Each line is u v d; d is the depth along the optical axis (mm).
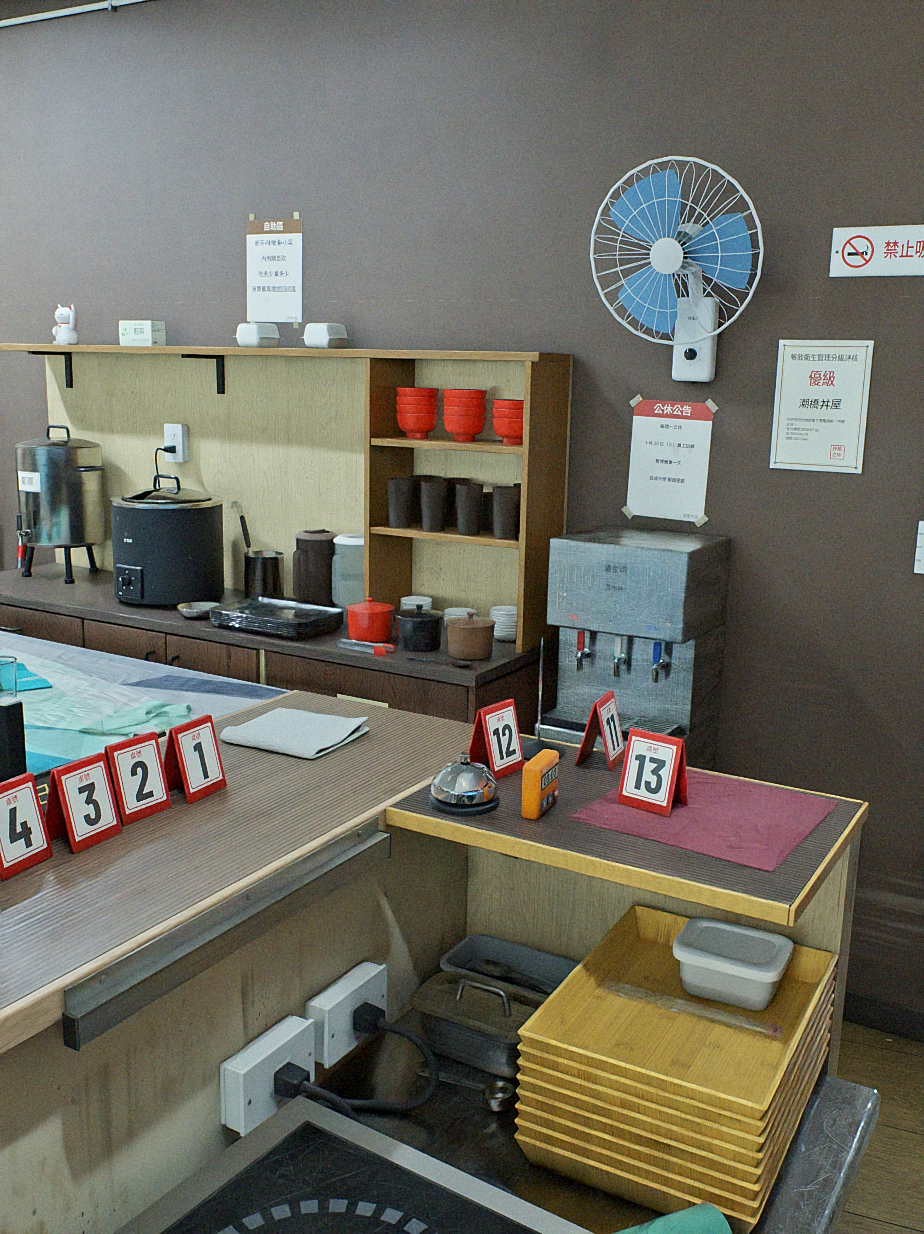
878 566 2778
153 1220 991
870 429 2734
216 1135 1239
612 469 3078
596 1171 1205
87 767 1250
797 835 1313
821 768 2933
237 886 1157
